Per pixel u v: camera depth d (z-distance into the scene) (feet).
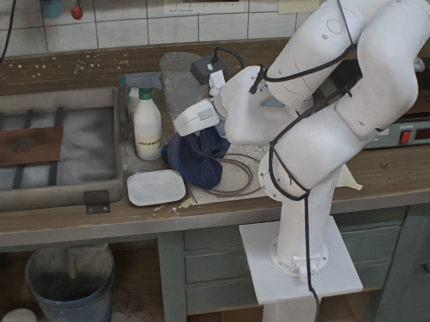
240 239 4.668
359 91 2.868
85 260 6.371
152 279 6.853
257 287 3.783
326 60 2.838
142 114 4.456
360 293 6.220
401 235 4.945
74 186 4.146
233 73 5.870
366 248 5.014
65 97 5.191
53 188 4.124
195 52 5.792
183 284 4.846
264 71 3.255
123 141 4.917
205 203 4.321
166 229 4.250
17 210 4.195
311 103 3.332
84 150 4.787
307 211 3.239
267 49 5.905
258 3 5.643
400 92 2.597
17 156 4.581
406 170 4.673
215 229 4.551
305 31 2.828
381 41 2.508
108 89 5.219
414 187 4.504
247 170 4.632
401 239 4.975
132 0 5.408
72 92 5.173
